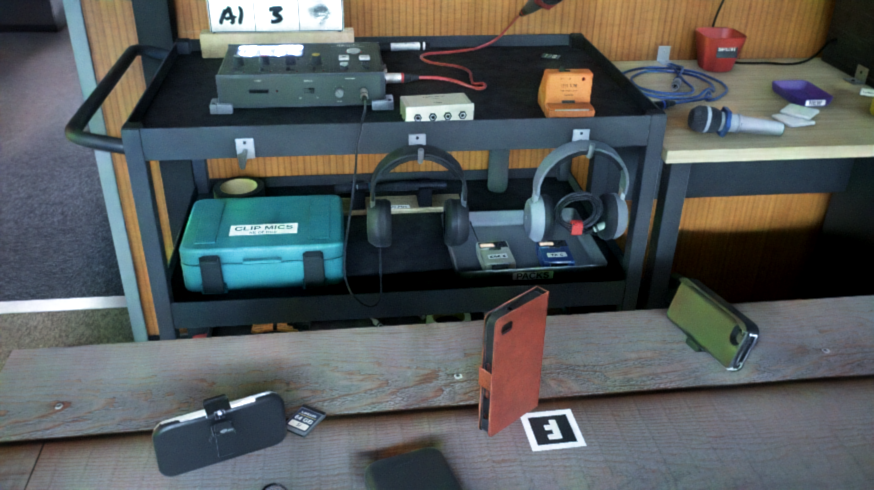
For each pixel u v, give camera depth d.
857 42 1.833
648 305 1.664
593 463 0.818
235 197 1.747
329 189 1.905
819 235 2.289
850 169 2.092
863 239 2.057
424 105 1.348
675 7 1.907
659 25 1.924
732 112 1.633
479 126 1.330
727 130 1.494
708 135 1.518
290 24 1.694
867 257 2.045
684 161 1.461
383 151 1.331
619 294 1.537
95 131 1.872
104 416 0.866
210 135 1.280
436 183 1.805
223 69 1.409
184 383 0.916
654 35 1.935
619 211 1.377
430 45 1.793
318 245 1.478
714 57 1.842
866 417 0.888
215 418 0.777
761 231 2.257
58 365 0.941
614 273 1.592
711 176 2.050
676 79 1.759
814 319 1.055
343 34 1.699
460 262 1.610
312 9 1.684
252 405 0.792
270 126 1.285
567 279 1.564
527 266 1.602
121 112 1.866
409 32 1.857
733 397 0.914
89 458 0.811
